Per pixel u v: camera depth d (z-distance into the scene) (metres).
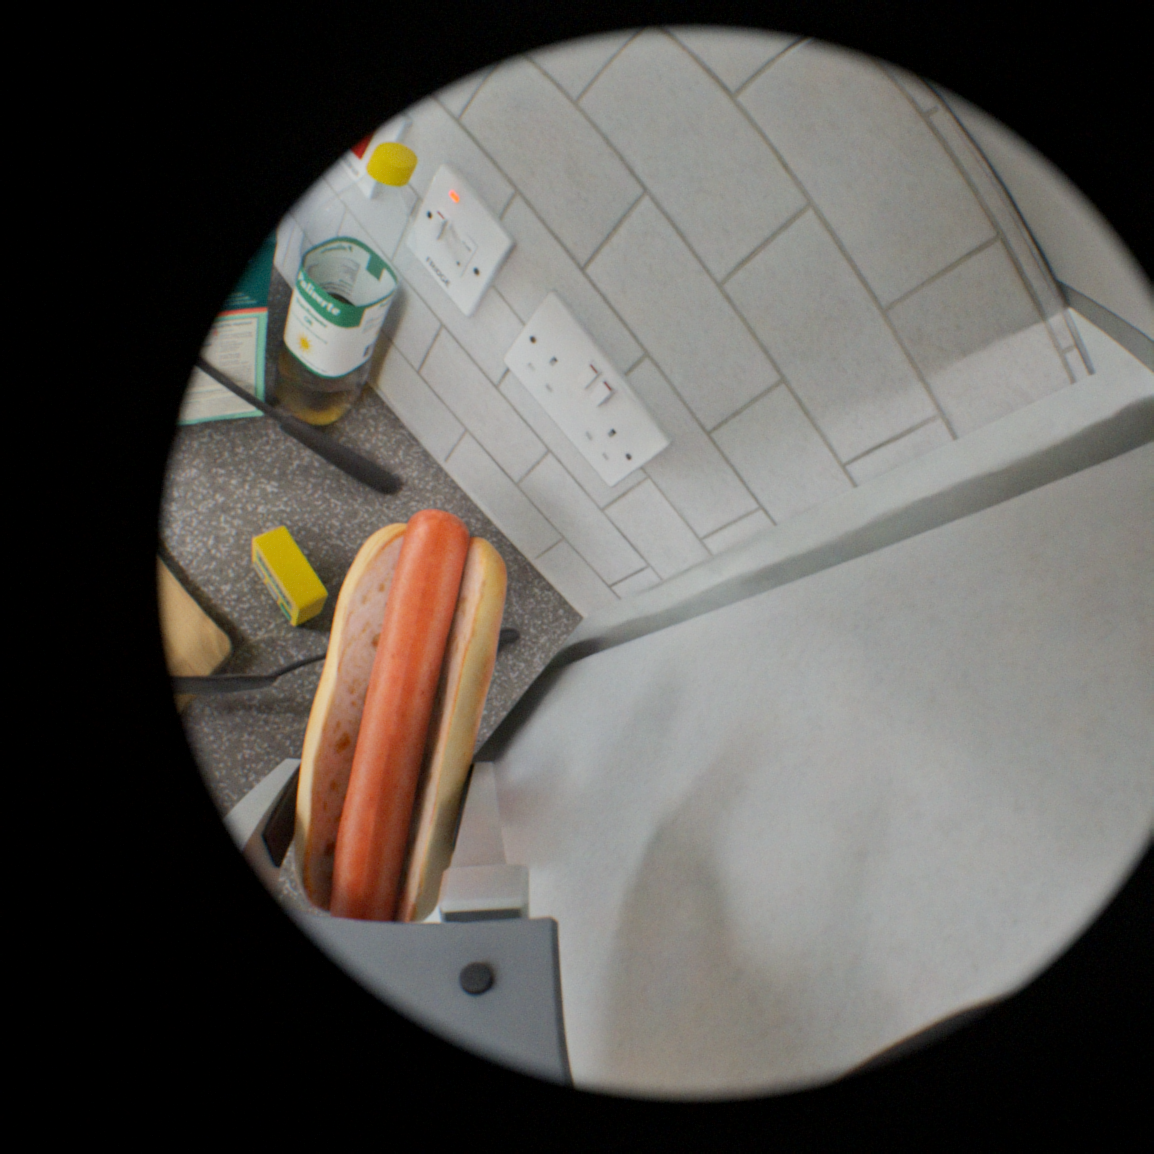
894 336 0.273
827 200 0.243
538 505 0.494
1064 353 0.239
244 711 0.319
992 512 0.261
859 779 0.185
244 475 0.368
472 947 0.079
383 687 0.121
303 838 0.110
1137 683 0.135
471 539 0.143
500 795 0.401
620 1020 0.158
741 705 0.278
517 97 0.259
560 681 0.547
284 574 0.326
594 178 0.280
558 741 0.413
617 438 0.390
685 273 0.298
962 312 0.250
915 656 0.217
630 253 0.303
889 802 0.167
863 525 0.368
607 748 0.344
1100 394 0.248
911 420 0.299
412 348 0.430
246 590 0.347
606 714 0.392
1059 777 0.132
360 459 0.419
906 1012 0.107
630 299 0.323
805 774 0.205
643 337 0.337
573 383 0.374
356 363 0.390
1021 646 0.180
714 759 0.255
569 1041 0.160
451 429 0.477
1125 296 0.122
